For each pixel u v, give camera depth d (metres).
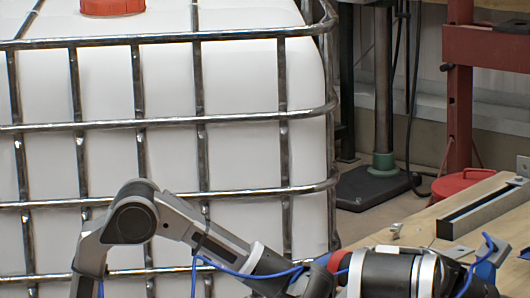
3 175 3.331
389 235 2.633
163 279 3.440
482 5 5.455
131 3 3.642
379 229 5.156
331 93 3.469
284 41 3.256
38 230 3.380
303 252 3.453
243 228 3.413
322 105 3.402
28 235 3.359
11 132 3.266
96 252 1.624
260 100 3.316
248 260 1.633
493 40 5.007
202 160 3.327
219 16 3.600
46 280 3.383
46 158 3.326
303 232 3.437
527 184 2.794
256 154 3.357
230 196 3.348
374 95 6.066
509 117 5.607
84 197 3.337
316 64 3.366
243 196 3.351
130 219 1.591
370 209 5.393
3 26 3.568
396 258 1.344
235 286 3.458
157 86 3.292
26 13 3.699
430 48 6.003
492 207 2.690
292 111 3.302
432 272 1.320
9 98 3.276
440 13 5.919
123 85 3.303
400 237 2.619
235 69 3.301
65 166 3.335
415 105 5.879
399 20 5.691
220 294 3.462
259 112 3.300
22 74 3.276
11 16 3.714
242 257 1.634
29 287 3.409
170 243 3.412
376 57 5.541
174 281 3.443
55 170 3.336
